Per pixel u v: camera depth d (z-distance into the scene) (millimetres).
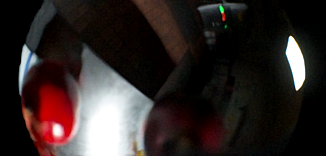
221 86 1839
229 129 1621
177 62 1650
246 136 1181
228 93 2190
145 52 1125
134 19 875
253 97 1591
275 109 773
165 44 1330
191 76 2183
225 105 2057
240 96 1908
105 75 111
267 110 1025
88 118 99
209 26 1823
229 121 1750
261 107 1257
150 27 1063
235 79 2283
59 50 51
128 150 172
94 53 93
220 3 1130
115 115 135
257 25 1014
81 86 87
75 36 64
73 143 72
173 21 1316
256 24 1022
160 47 1278
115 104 132
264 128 851
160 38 1232
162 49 1315
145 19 973
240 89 2001
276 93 902
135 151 191
